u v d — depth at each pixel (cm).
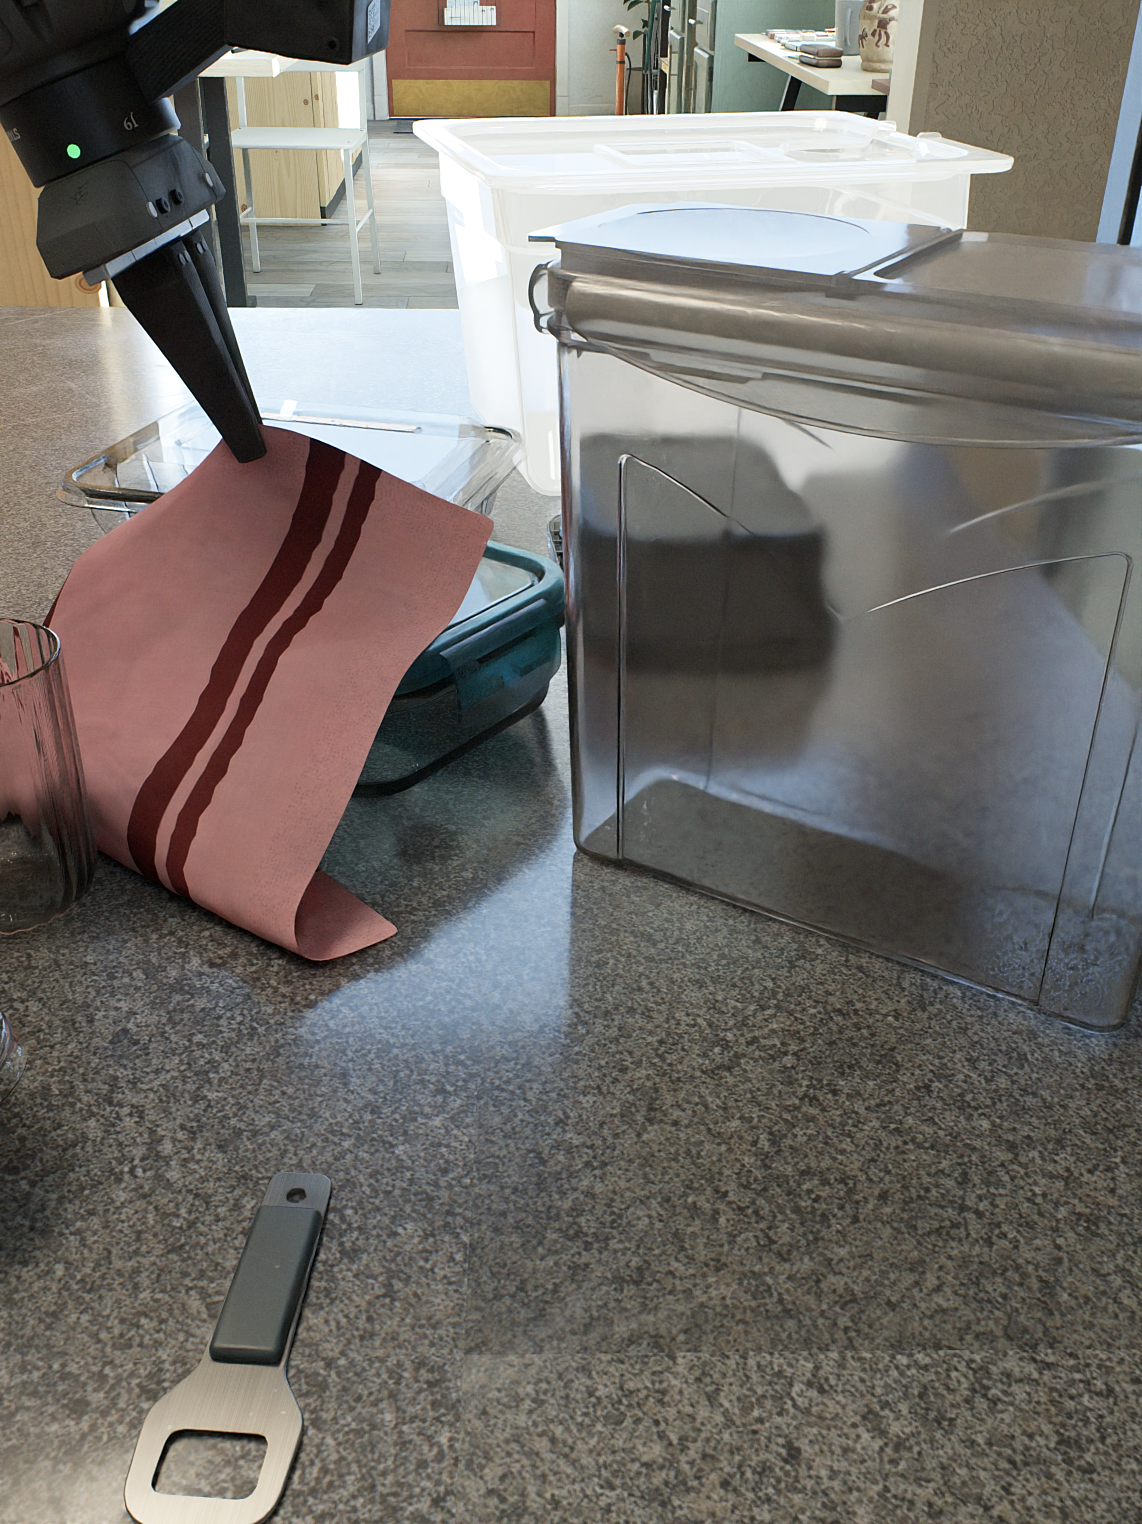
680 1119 45.2
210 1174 43.0
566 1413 36.3
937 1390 36.9
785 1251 40.7
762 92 478.5
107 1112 45.3
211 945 52.6
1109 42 180.9
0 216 181.0
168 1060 47.3
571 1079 46.7
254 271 485.9
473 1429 35.9
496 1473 34.9
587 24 837.7
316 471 62.7
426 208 596.9
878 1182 43.0
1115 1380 37.3
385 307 444.3
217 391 60.7
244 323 133.7
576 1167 43.4
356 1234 41.1
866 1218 41.8
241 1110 45.4
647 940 53.1
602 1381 37.1
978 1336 38.4
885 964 52.0
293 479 62.7
